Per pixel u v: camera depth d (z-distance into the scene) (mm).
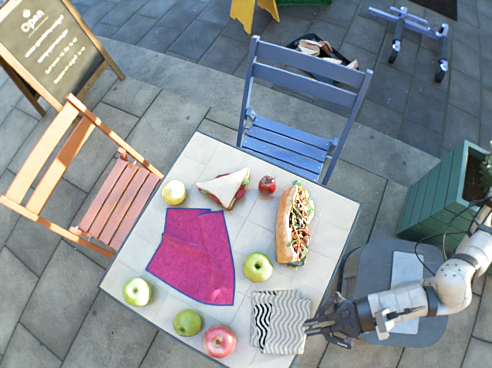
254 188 897
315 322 592
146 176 1202
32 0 1227
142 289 724
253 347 719
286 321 737
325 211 863
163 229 853
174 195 832
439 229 1199
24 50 1298
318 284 781
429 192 1253
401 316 505
